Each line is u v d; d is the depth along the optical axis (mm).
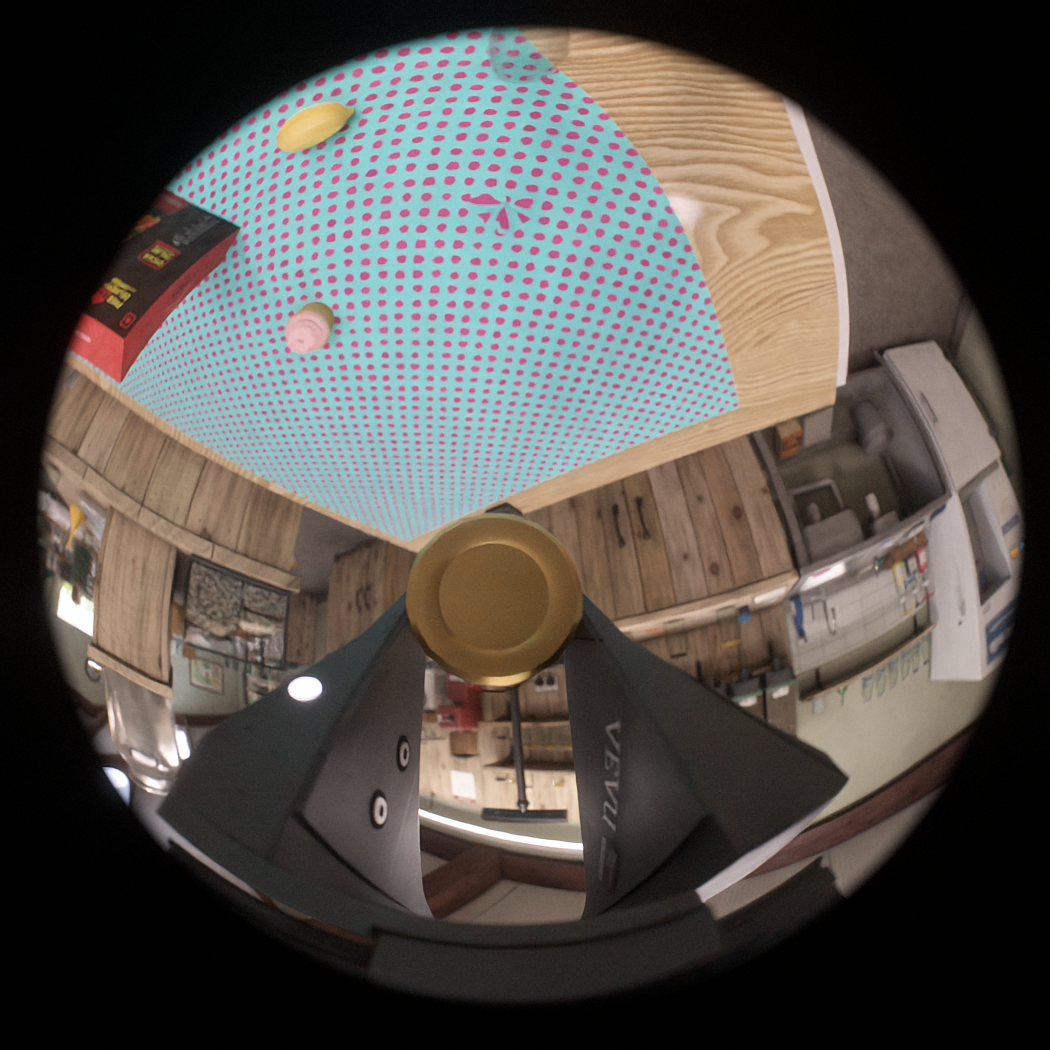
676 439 616
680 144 148
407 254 285
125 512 292
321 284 289
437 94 88
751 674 1317
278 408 448
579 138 165
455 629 63
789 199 162
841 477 1466
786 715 1071
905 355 746
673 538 1350
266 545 646
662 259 304
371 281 306
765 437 1481
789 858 642
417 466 638
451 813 1996
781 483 1157
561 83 85
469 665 60
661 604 1286
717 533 1257
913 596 942
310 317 294
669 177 199
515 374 468
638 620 1305
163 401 323
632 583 1381
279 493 660
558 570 68
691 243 278
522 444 608
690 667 1644
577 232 280
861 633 1141
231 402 404
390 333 380
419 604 63
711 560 1237
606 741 54
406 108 98
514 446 612
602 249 299
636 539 1436
